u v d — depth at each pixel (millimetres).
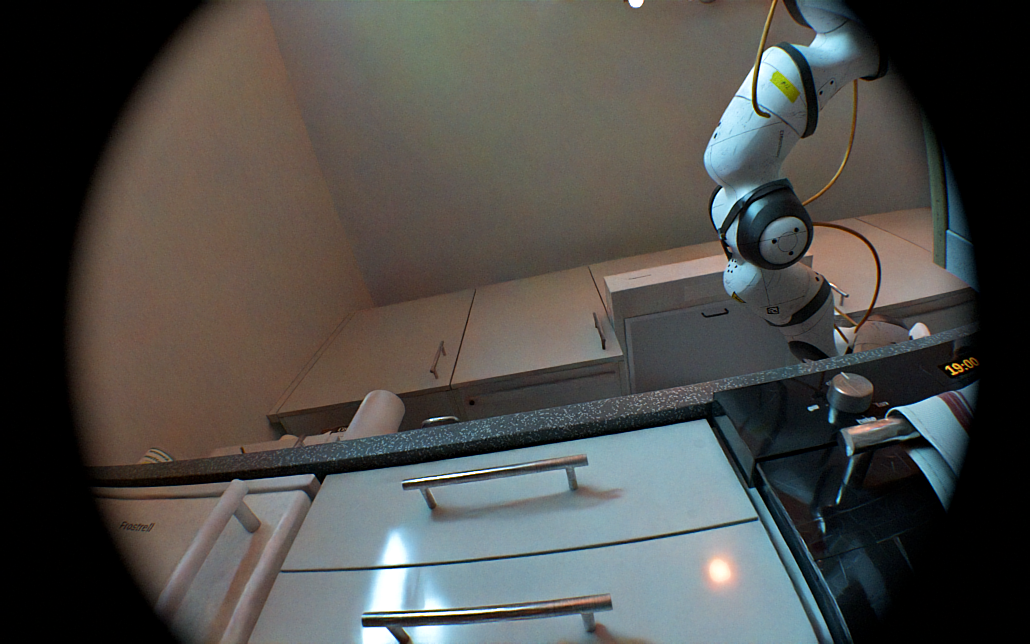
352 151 1742
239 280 1188
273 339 1306
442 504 441
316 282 1618
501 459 481
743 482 403
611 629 295
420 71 1589
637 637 286
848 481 302
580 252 1965
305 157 1659
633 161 1759
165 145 941
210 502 487
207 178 1096
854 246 1349
